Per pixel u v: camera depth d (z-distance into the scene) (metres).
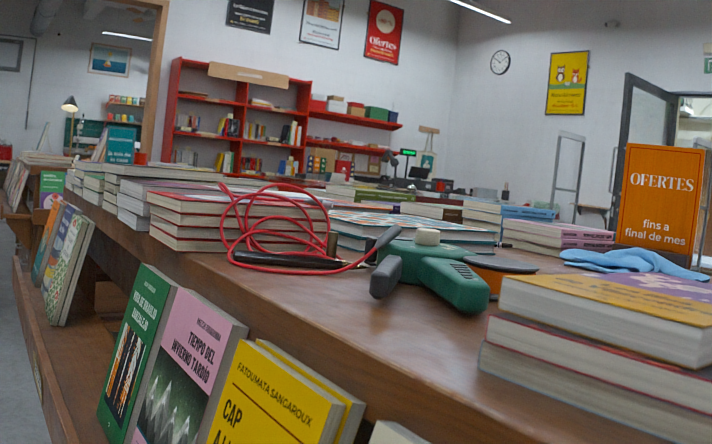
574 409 0.278
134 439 0.569
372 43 7.034
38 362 0.759
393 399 0.327
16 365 2.362
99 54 9.527
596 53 6.031
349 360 0.363
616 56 5.824
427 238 0.619
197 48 5.835
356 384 0.356
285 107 6.230
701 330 0.239
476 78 7.525
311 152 6.419
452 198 5.295
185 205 0.612
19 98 8.879
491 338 0.323
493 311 0.498
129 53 9.829
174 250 0.622
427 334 0.399
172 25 5.642
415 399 0.312
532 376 0.304
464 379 0.312
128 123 9.990
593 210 6.067
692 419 0.234
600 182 6.001
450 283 0.475
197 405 0.479
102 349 0.950
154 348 0.606
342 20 6.759
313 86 6.682
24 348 2.585
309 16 6.493
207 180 0.973
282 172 6.285
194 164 5.886
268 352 0.424
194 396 0.488
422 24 7.441
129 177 0.891
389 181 5.480
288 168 6.321
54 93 9.209
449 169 7.908
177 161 5.778
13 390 2.106
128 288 0.964
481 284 0.451
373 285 0.461
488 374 0.324
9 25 8.556
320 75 6.711
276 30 6.306
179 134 5.698
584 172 6.170
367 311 0.449
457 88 7.811
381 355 0.342
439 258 0.568
